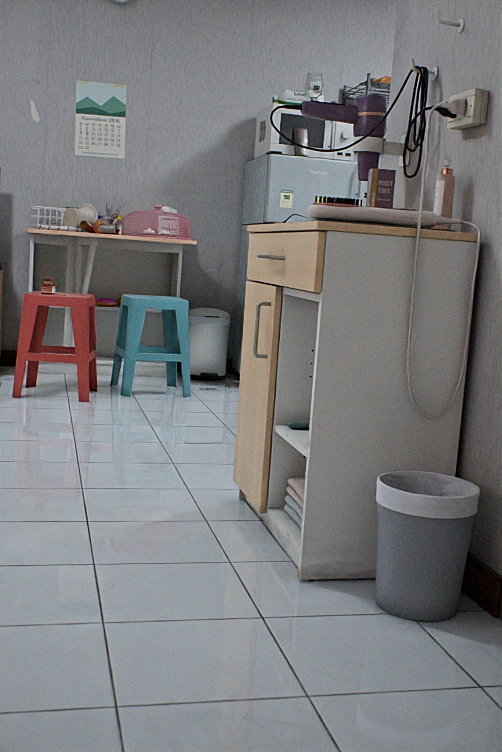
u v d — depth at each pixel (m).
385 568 1.734
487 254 1.860
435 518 1.666
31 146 4.593
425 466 1.906
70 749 1.198
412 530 1.680
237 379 4.812
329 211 1.833
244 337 2.382
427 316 1.857
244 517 2.306
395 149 2.275
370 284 1.817
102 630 1.573
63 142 4.627
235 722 1.296
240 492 2.455
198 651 1.517
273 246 2.118
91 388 4.117
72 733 1.237
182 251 4.855
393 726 1.316
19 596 1.697
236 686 1.404
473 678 1.489
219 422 3.565
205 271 4.900
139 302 4.006
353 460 1.865
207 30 4.715
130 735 1.242
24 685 1.361
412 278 1.836
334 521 1.875
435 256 1.841
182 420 3.552
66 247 4.681
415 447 1.894
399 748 1.257
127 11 4.606
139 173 4.740
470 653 1.585
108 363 4.612
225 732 1.267
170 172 4.778
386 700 1.393
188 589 1.791
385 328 1.838
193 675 1.430
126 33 4.621
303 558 1.871
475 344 1.897
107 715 1.291
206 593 1.776
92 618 1.620
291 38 4.824
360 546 1.898
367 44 4.927
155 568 1.895
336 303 1.806
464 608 1.793
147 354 4.038
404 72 2.330
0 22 4.472
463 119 1.911
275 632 1.615
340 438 1.851
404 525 1.687
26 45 4.516
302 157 4.333
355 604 1.774
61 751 1.192
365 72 4.948
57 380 4.344
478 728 1.327
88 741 1.220
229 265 4.927
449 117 1.952
